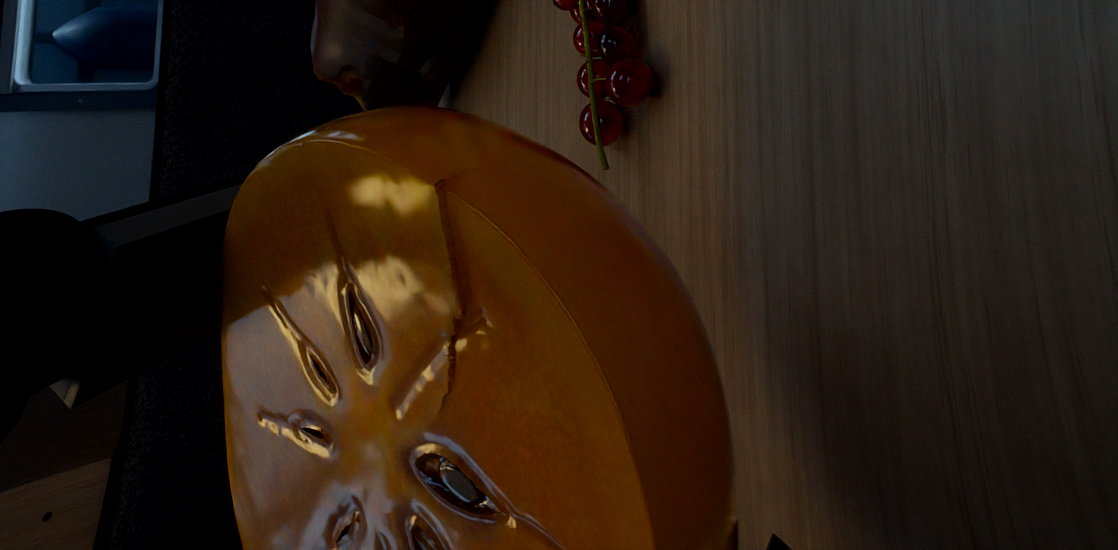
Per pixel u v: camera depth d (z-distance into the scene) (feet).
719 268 0.447
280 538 0.353
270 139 3.059
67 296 0.319
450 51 0.884
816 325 0.374
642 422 0.231
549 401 0.244
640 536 0.226
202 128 2.994
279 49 3.097
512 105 0.793
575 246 0.257
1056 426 0.278
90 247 0.336
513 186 0.272
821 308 0.371
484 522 0.269
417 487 0.290
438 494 0.282
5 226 0.310
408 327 0.283
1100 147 0.262
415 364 0.283
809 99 0.382
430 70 0.889
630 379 0.235
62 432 3.245
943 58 0.314
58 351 0.328
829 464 0.367
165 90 3.005
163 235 0.343
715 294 0.450
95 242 0.334
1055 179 0.274
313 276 0.320
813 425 0.376
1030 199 0.281
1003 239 0.290
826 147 0.371
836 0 0.368
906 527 0.332
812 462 0.377
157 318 0.358
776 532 0.401
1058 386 0.276
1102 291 0.263
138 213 0.373
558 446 0.243
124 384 3.621
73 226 0.327
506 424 0.257
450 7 0.827
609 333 0.240
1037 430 0.283
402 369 0.288
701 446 0.248
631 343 0.243
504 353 0.255
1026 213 0.283
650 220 0.521
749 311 0.421
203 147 2.989
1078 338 0.270
